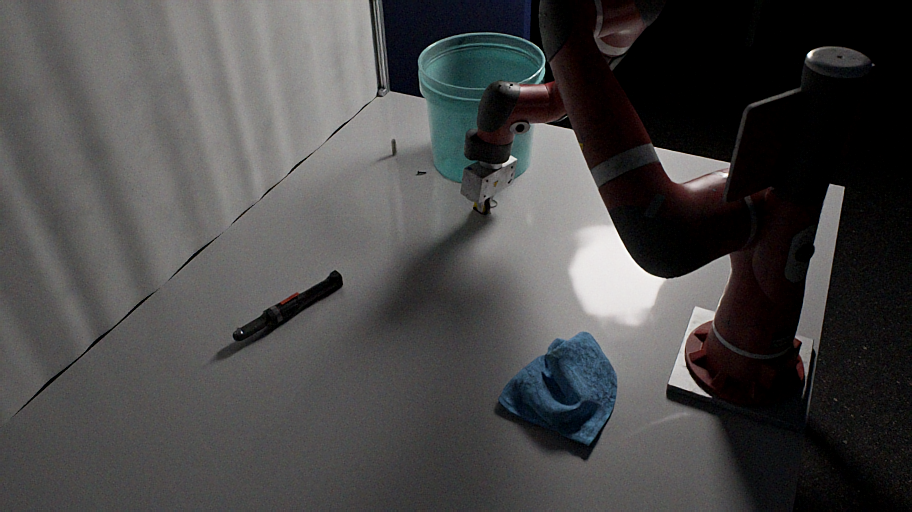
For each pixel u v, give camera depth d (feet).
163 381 4.750
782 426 4.316
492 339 4.932
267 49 5.853
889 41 13.436
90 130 4.551
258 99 5.901
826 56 3.383
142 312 5.241
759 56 12.816
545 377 4.572
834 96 3.356
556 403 4.380
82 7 4.289
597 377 4.552
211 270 5.561
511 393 4.521
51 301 4.622
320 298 5.289
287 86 6.207
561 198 6.105
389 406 4.537
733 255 4.219
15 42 3.986
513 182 6.302
